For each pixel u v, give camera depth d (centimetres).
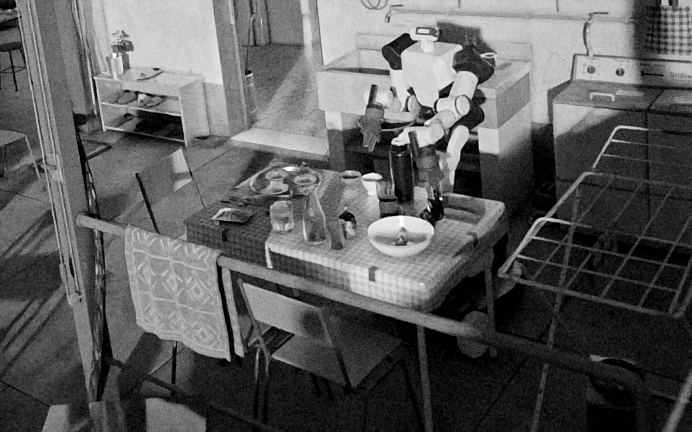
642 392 226.8
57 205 371.9
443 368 394.5
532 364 388.8
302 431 367.0
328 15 621.9
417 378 390.2
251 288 326.0
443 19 564.5
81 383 419.8
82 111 766.3
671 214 448.9
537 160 545.7
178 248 331.2
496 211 372.8
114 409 326.8
